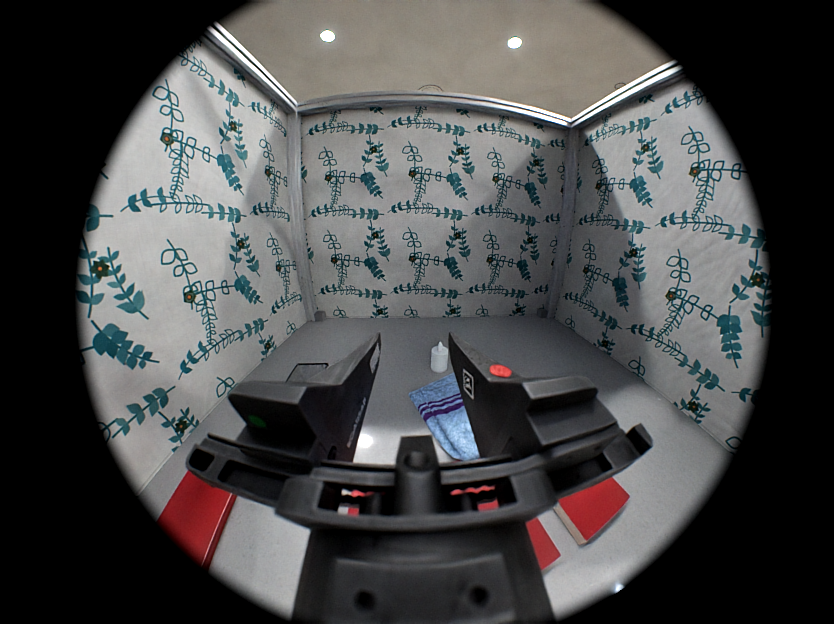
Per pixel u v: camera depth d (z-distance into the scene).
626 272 0.444
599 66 0.614
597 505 0.150
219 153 0.278
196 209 0.258
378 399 0.390
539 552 0.119
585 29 0.408
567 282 0.717
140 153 0.117
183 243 0.241
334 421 0.061
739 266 0.145
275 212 0.525
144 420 0.139
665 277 0.323
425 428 0.324
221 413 0.287
